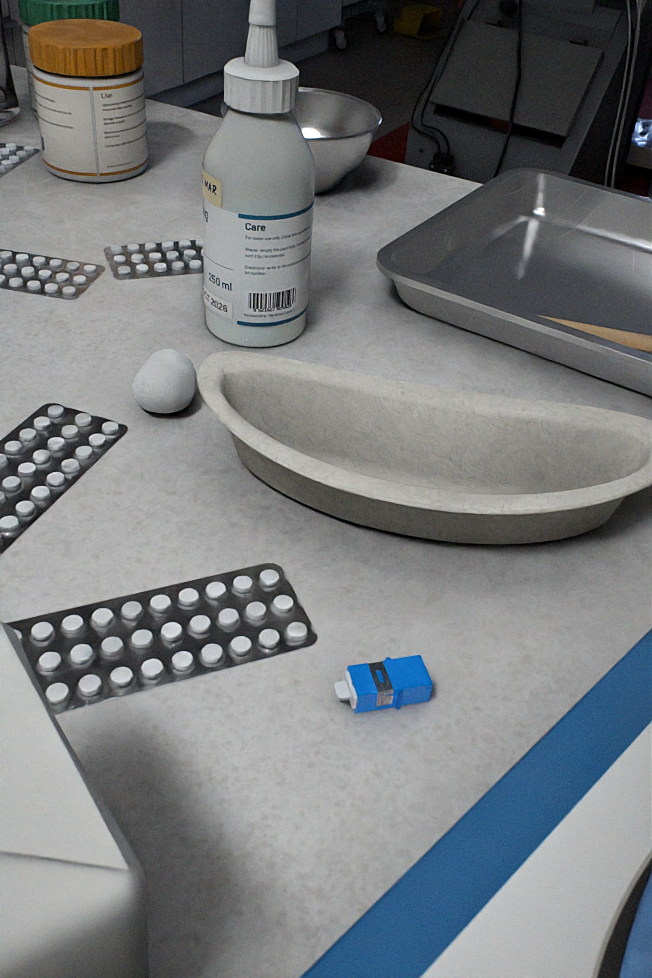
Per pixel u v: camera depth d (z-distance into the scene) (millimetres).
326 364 481
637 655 247
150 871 263
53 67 598
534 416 391
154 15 2893
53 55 594
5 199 614
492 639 341
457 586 361
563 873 198
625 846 204
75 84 602
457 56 2088
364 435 403
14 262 545
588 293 563
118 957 182
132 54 611
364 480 348
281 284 467
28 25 696
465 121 2105
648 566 377
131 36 615
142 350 479
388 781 291
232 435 401
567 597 360
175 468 406
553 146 2013
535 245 612
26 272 531
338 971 179
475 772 296
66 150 630
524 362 496
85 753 292
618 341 510
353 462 407
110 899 172
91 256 558
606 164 2196
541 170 645
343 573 362
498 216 627
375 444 403
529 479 399
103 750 293
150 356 430
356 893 262
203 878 263
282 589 353
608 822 208
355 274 564
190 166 682
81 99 608
